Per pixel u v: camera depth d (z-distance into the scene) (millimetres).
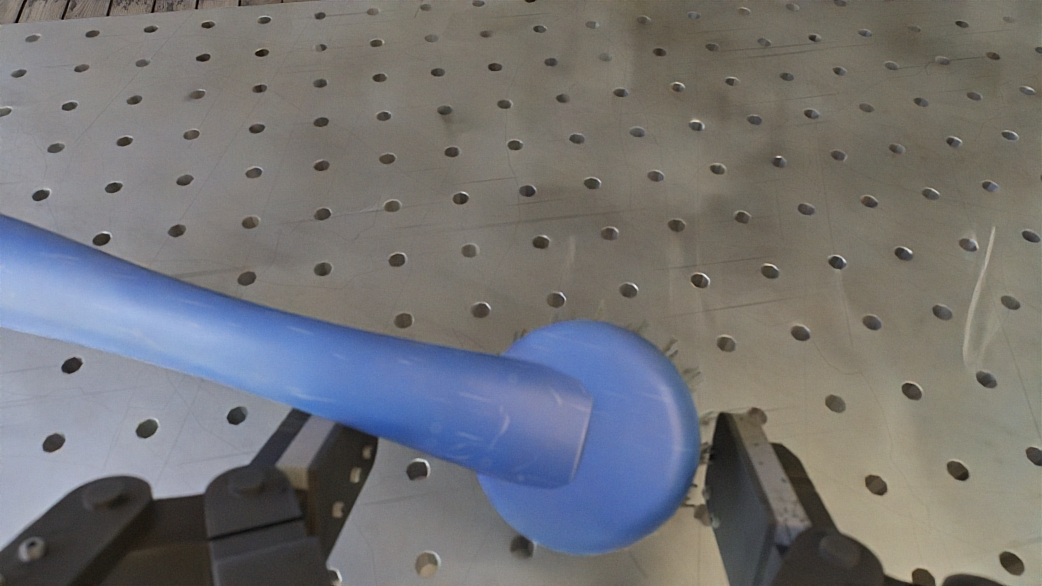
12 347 210
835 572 95
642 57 305
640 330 138
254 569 80
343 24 315
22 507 182
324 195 251
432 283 228
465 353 121
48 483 186
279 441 123
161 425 196
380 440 195
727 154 268
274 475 105
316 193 251
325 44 306
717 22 322
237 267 230
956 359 215
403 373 119
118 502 97
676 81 295
